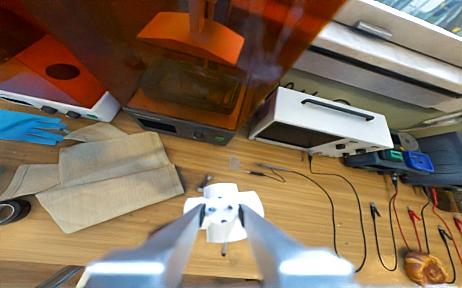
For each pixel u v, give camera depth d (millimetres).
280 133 337
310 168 404
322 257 50
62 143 320
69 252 256
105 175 294
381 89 377
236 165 386
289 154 435
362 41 282
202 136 311
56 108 308
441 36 282
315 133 308
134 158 317
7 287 683
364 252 366
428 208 466
